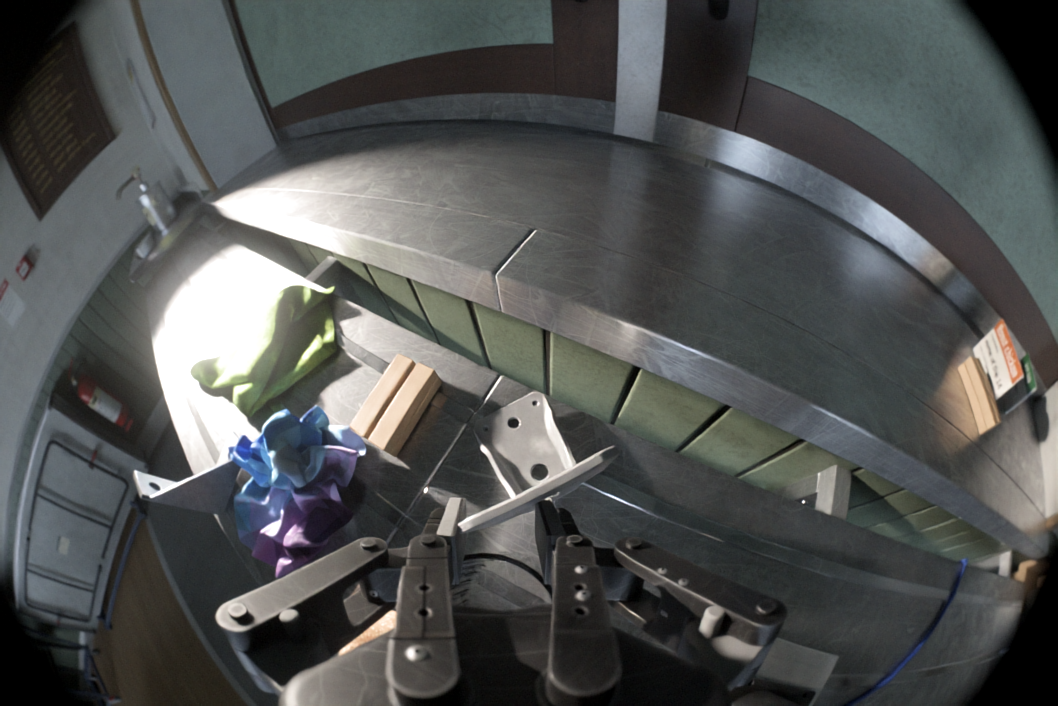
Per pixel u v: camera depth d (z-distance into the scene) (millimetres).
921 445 102
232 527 211
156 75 204
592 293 193
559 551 87
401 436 250
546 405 255
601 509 219
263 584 182
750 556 179
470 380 289
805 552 168
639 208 245
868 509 231
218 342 356
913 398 122
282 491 231
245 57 398
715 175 286
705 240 219
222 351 344
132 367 901
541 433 247
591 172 287
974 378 93
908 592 94
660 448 240
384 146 405
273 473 195
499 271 211
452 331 448
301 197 342
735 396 174
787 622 138
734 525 196
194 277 494
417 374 264
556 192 265
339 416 277
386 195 296
